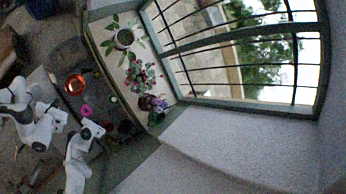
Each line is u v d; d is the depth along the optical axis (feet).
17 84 0.791
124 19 2.472
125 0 1.870
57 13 2.707
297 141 1.092
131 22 2.154
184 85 4.105
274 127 1.583
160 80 3.407
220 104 2.686
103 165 2.792
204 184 1.575
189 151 2.062
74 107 2.317
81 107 2.395
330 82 0.625
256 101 2.376
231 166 1.448
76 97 2.351
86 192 1.884
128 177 2.199
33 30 1.974
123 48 2.331
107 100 2.963
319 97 0.896
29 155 1.989
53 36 2.921
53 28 2.807
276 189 0.788
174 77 3.567
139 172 2.265
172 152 2.512
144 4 2.306
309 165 0.676
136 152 2.922
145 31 2.914
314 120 1.069
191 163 2.069
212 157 1.746
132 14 2.591
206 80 10.755
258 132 1.704
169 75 3.433
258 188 1.025
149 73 2.569
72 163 1.279
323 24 0.428
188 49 2.381
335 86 0.495
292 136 1.220
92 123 1.988
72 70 2.219
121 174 2.330
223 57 13.140
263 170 1.121
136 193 1.764
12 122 1.466
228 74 14.027
